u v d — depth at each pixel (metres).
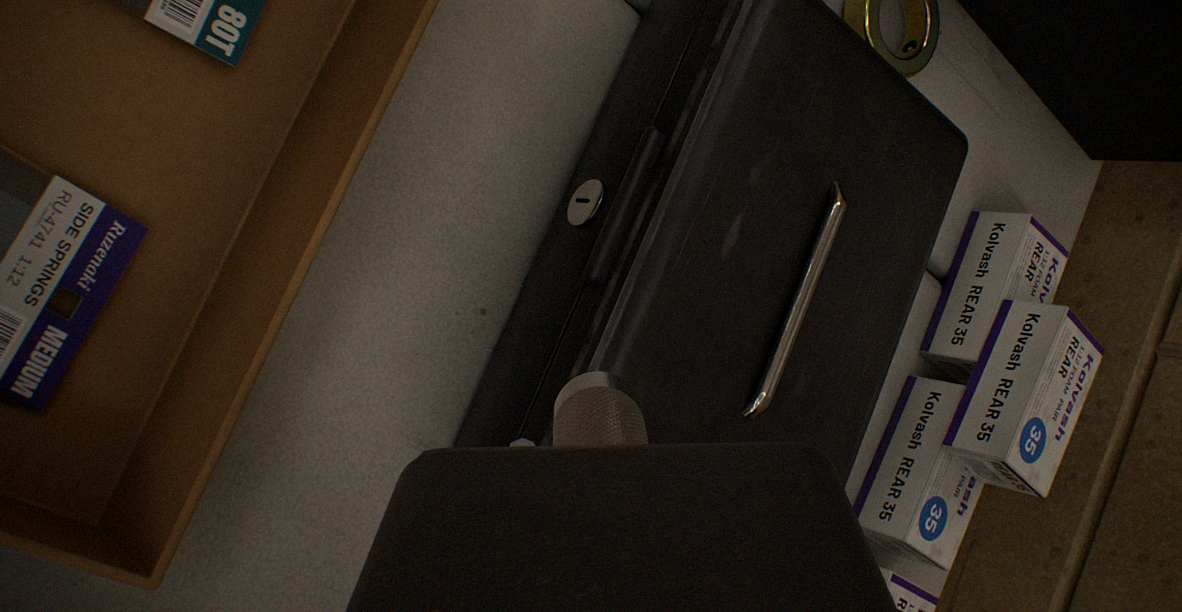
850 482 0.693
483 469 0.084
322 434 0.487
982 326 0.696
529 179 0.539
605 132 0.543
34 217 0.404
